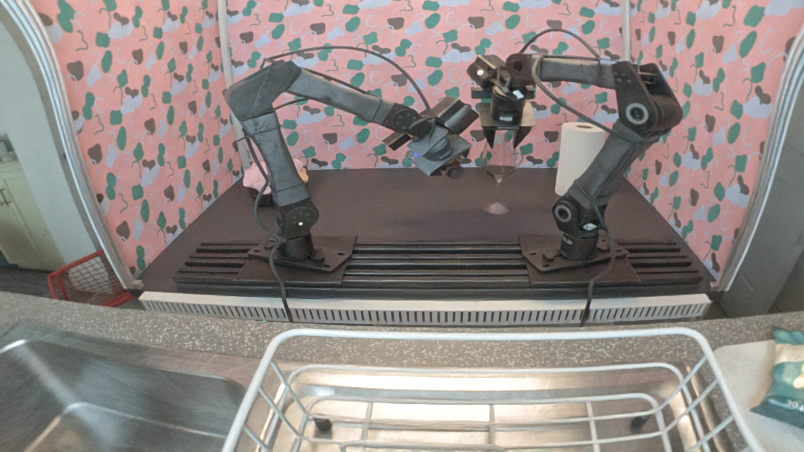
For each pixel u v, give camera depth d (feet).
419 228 3.415
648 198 3.756
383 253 2.935
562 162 3.726
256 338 1.576
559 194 3.913
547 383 1.316
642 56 3.397
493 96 2.613
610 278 2.459
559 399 1.178
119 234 2.694
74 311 1.697
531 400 1.185
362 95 2.296
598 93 4.024
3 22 3.730
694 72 2.572
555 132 4.337
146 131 2.919
